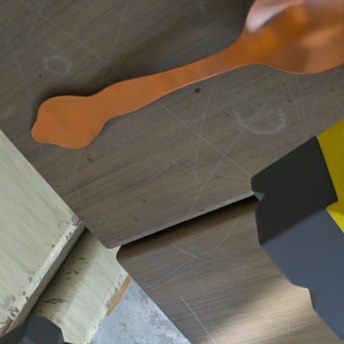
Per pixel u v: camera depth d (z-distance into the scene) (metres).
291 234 0.064
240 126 0.164
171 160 0.181
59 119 0.182
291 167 0.071
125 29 0.155
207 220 0.195
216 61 0.145
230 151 0.171
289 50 0.141
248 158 0.171
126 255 0.217
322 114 0.153
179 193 0.188
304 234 0.064
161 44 0.155
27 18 0.162
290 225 0.064
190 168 0.180
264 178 0.074
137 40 0.156
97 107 0.173
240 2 0.140
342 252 0.065
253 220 0.186
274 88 0.153
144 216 0.200
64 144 0.189
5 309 0.468
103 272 0.553
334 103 0.150
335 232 0.064
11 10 0.162
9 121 0.191
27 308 0.508
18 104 0.185
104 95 0.169
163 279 0.219
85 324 0.523
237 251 0.197
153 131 0.175
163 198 0.192
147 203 0.196
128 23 0.154
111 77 0.167
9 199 0.495
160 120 0.172
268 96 0.155
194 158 0.177
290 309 0.207
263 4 0.134
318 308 0.071
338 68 0.143
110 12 0.153
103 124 0.177
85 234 0.570
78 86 0.173
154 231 0.205
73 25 0.159
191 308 0.225
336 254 0.066
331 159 0.067
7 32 0.168
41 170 0.202
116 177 0.193
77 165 0.195
